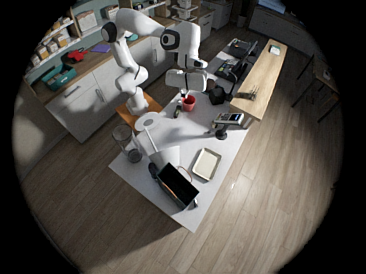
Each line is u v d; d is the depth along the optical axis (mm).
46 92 1274
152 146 1001
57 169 1784
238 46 1512
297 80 3003
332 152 2074
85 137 1899
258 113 977
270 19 3574
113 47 843
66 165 1821
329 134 2265
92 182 1733
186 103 1195
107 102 1936
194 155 978
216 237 1488
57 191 1641
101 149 1966
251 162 1953
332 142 2178
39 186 1646
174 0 2453
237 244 1452
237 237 1488
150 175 898
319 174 1876
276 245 1431
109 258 1333
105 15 1625
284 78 2994
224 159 972
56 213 1508
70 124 1600
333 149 2105
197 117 1146
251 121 1022
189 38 556
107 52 1630
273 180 1829
